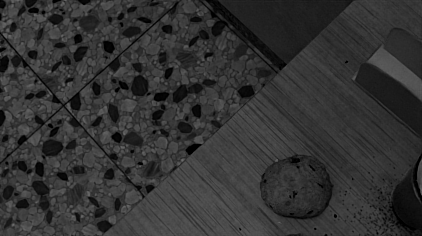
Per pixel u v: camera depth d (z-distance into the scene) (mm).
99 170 1698
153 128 1707
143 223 714
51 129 1757
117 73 1773
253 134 723
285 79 736
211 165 721
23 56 1841
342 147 700
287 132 717
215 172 718
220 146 726
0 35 1876
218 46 1745
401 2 739
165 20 1797
